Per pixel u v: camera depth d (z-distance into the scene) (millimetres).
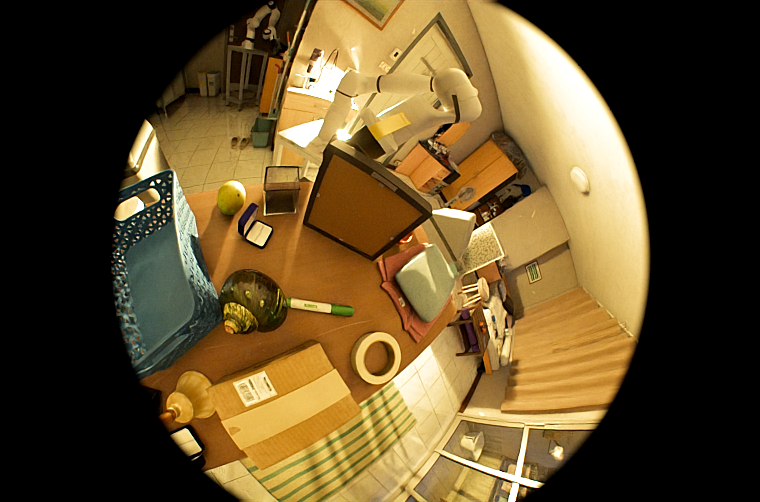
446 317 480
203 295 99
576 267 1237
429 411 980
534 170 1630
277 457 59
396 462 555
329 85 753
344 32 318
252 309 145
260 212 255
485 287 1736
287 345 203
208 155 596
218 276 162
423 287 367
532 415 461
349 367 248
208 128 579
